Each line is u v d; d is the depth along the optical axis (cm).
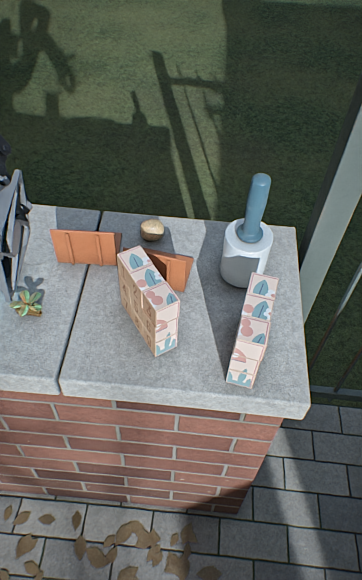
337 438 162.3
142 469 122.6
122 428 102.9
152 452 112.5
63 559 138.7
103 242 91.7
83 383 81.4
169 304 74.5
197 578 136.9
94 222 104.1
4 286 39.9
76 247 93.1
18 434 110.7
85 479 133.2
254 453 106.9
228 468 116.1
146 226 97.7
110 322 88.5
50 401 95.2
